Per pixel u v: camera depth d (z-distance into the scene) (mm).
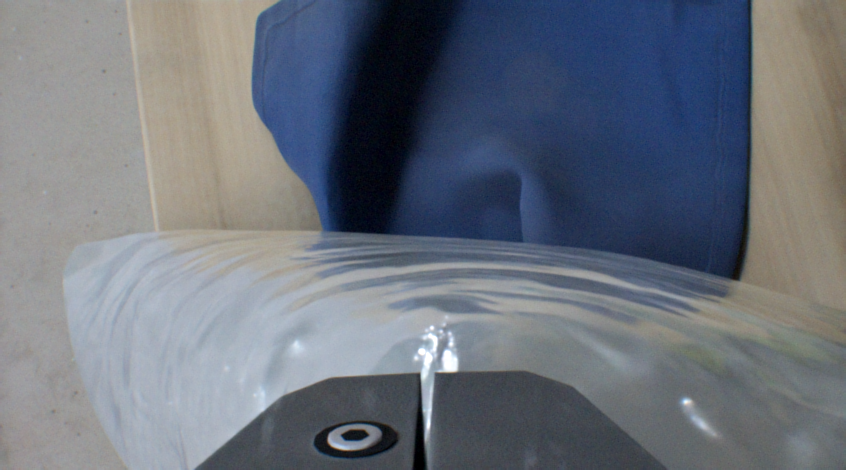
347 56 447
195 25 503
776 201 446
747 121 455
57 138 1550
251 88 490
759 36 466
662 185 450
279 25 481
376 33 453
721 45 465
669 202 444
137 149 1528
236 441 131
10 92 1582
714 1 471
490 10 481
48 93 1572
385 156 467
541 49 476
